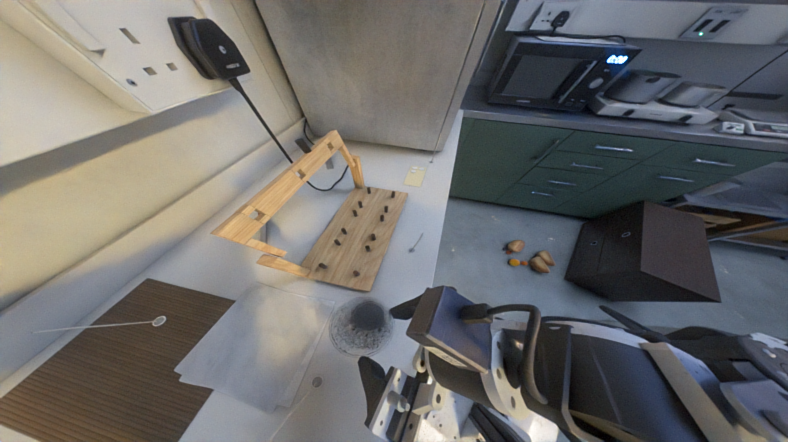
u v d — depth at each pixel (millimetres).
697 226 1030
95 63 127
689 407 67
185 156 362
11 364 246
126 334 279
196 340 277
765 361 86
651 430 64
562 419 74
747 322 1073
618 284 991
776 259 1353
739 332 1038
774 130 770
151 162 321
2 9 105
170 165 346
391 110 511
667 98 841
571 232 1467
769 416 58
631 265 905
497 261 1286
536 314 75
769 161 822
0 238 221
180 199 366
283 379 251
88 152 259
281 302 314
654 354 82
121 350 267
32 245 241
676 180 1001
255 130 483
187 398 237
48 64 128
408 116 517
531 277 1217
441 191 510
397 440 114
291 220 431
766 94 676
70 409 228
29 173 225
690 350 103
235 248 380
